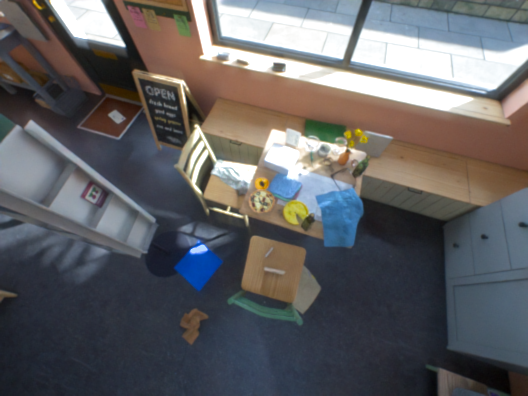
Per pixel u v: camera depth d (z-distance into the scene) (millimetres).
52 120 2763
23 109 2850
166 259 1975
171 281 1919
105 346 1712
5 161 665
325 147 1617
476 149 1870
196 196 2284
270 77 1914
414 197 1956
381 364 1654
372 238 2080
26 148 713
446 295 1857
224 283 1910
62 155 810
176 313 1810
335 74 1811
